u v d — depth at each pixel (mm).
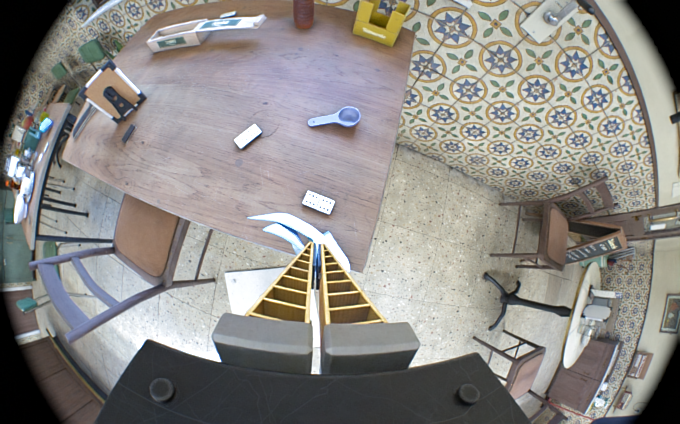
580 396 691
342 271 99
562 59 264
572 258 968
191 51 316
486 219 1254
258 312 63
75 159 220
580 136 468
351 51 379
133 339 751
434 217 1180
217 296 931
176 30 283
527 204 1020
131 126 268
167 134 294
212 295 926
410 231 1144
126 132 265
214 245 960
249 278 963
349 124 350
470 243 1209
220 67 325
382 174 354
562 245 824
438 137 994
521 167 917
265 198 317
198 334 876
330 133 347
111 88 179
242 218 307
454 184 1234
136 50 280
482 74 514
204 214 296
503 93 544
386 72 385
